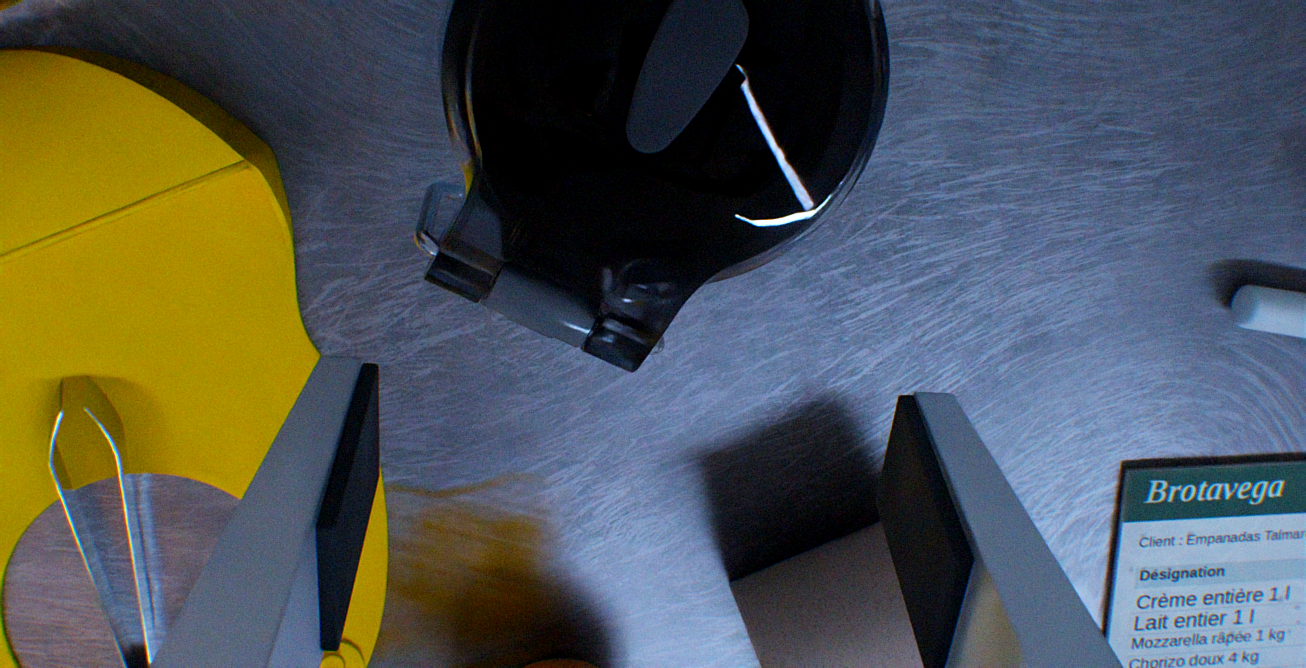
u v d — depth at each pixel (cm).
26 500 48.5
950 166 50.2
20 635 50.1
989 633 13.6
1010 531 14.4
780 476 52.7
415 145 47.2
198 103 44.3
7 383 47.3
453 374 49.7
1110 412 54.0
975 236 51.1
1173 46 50.1
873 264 50.8
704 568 53.3
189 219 46.6
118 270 46.7
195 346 47.8
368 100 46.5
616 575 52.9
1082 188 51.1
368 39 46.0
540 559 52.2
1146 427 54.4
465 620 52.4
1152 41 49.9
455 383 49.8
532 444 50.9
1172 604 56.4
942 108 49.5
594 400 50.7
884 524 17.2
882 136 49.5
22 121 42.0
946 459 15.6
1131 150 51.0
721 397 51.4
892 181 50.0
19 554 49.2
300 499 13.7
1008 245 51.4
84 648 50.6
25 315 46.7
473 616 52.4
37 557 49.4
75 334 47.1
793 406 51.9
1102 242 51.9
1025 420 53.5
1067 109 50.2
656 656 54.1
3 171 42.0
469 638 52.7
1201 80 50.6
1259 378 54.5
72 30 44.6
